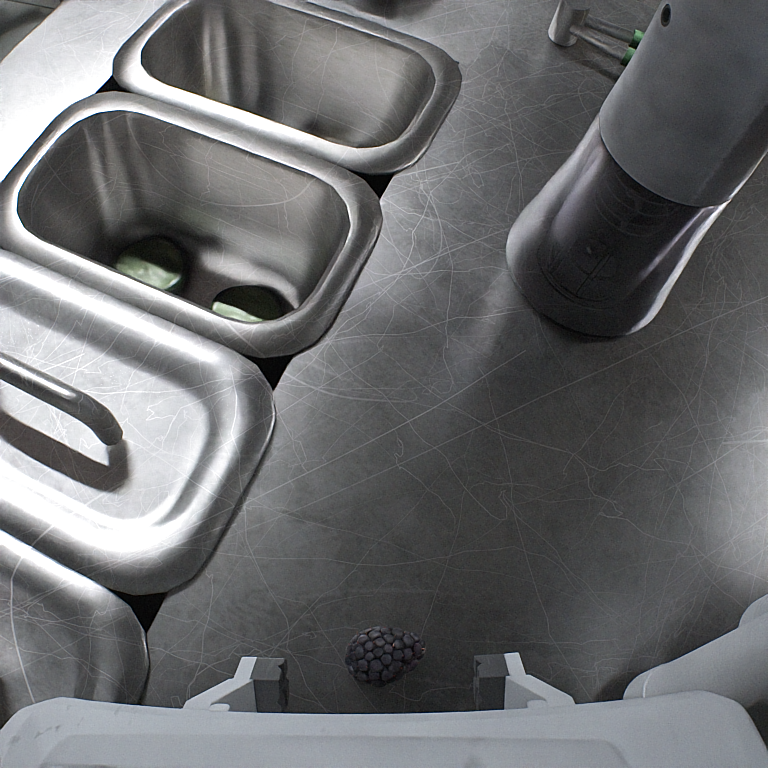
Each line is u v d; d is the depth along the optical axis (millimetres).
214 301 401
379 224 325
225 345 294
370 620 262
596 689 260
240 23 394
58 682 238
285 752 66
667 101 207
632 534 286
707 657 213
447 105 358
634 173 236
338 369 299
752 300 339
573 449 297
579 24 376
